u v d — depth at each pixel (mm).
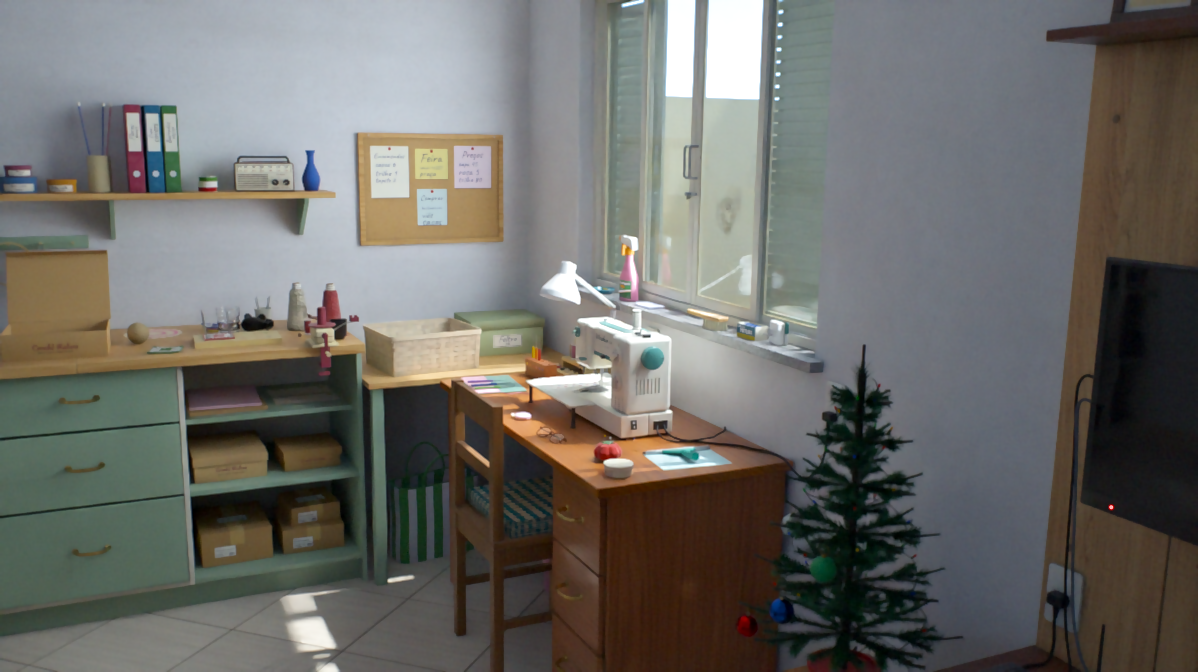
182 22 3773
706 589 2804
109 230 3790
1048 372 2074
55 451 3329
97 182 3623
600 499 2638
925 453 2401
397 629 3496
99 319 3560
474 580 3447
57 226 3716
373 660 3286
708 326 3152
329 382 4167
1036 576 2136
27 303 3499
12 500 3301
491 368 3939
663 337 3015
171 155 3665
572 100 3994
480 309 4455
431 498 4036
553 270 4272
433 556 4083
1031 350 2108
